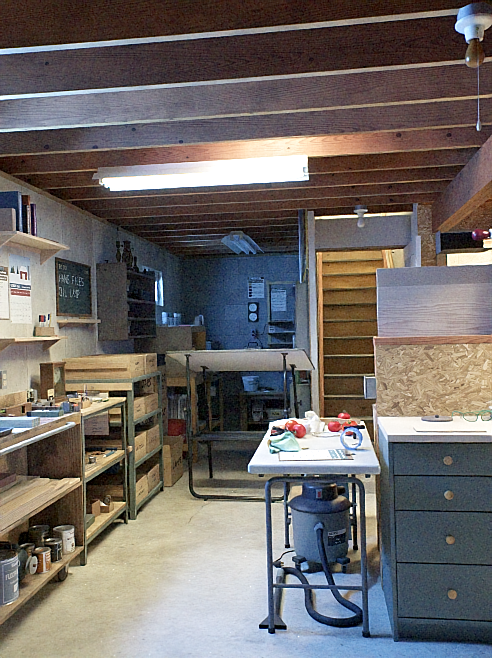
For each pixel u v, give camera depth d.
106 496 4.313
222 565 3.556
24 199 3.816
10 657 2.630
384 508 2.934
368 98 2.862
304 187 4.532
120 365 4.479
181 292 8.495
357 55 2.468
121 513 4.616
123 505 4.300
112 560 3.682
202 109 2.962
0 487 3.081
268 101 2.921
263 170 3.696
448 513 2.631
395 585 2.661
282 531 4.114
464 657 2.536
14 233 3.634
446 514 2.632
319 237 5.887
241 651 2.617
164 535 4.097
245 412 8.040
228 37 2.533
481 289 3.177
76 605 3.098
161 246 7.577
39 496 3.019
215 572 3.457
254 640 2.704
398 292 3.230
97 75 2.605
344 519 3.421
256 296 8.522
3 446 2.685
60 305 4.634
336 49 2.478
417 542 2.648
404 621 2.658
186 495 5.061
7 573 2.788
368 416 6.404
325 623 2.820
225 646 2.661
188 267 8.642
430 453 2.638
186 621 2.894
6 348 3.861
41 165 3.921
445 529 2.633
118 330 5.351
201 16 2.135
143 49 2.579
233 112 2.943
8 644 2.739
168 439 5.740
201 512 4.584
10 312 3.918
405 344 3.137
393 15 2.056
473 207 4.202
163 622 2.891
